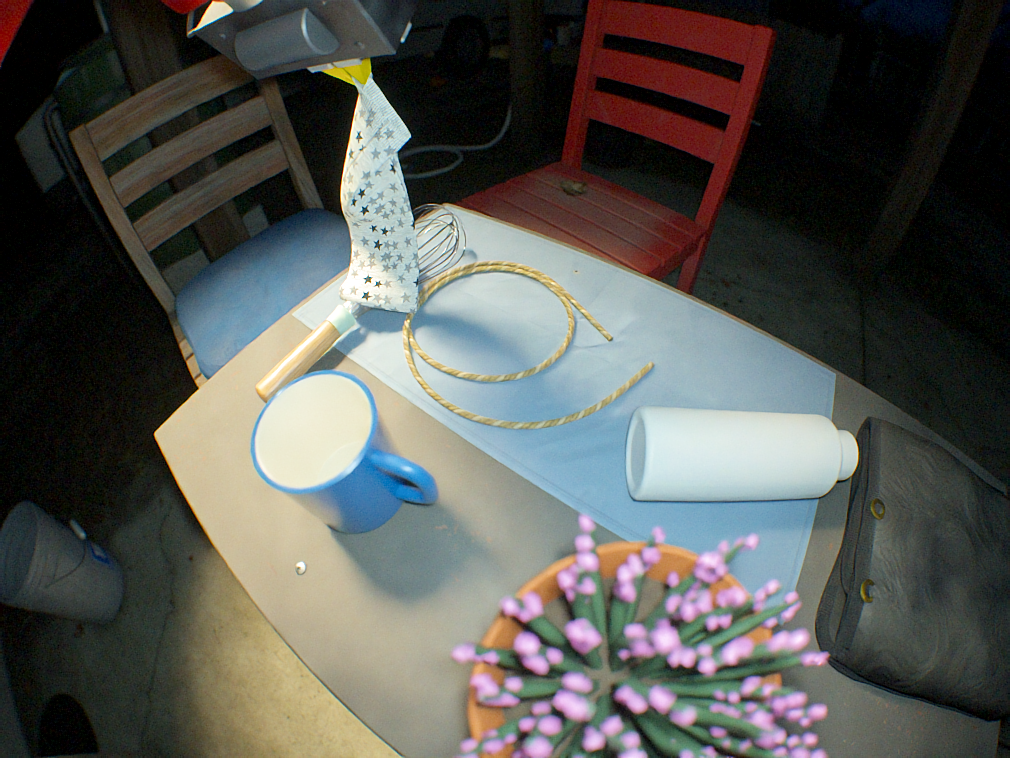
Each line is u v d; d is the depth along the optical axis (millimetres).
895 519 202
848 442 234
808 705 165
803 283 1348
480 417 318
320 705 569
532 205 817
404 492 257
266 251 669
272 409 227
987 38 378
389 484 246
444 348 373
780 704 82
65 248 2174
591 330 384
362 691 195
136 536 749
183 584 692
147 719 448
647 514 269
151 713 462
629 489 268
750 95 565
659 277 753
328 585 239
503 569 250
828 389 331
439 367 352
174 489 851
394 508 265
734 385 338
